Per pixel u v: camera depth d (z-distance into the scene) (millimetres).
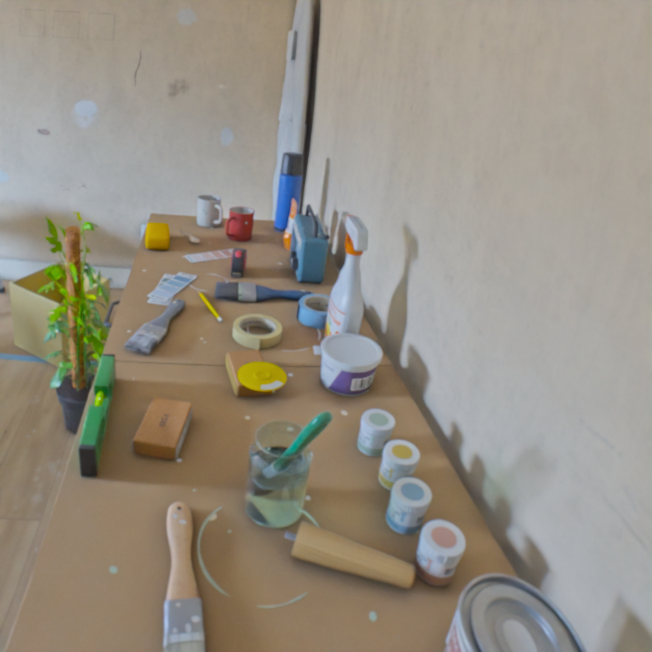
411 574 479
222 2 2489
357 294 949
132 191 2650
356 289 951
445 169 857
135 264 1305
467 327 737
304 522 529
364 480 647
